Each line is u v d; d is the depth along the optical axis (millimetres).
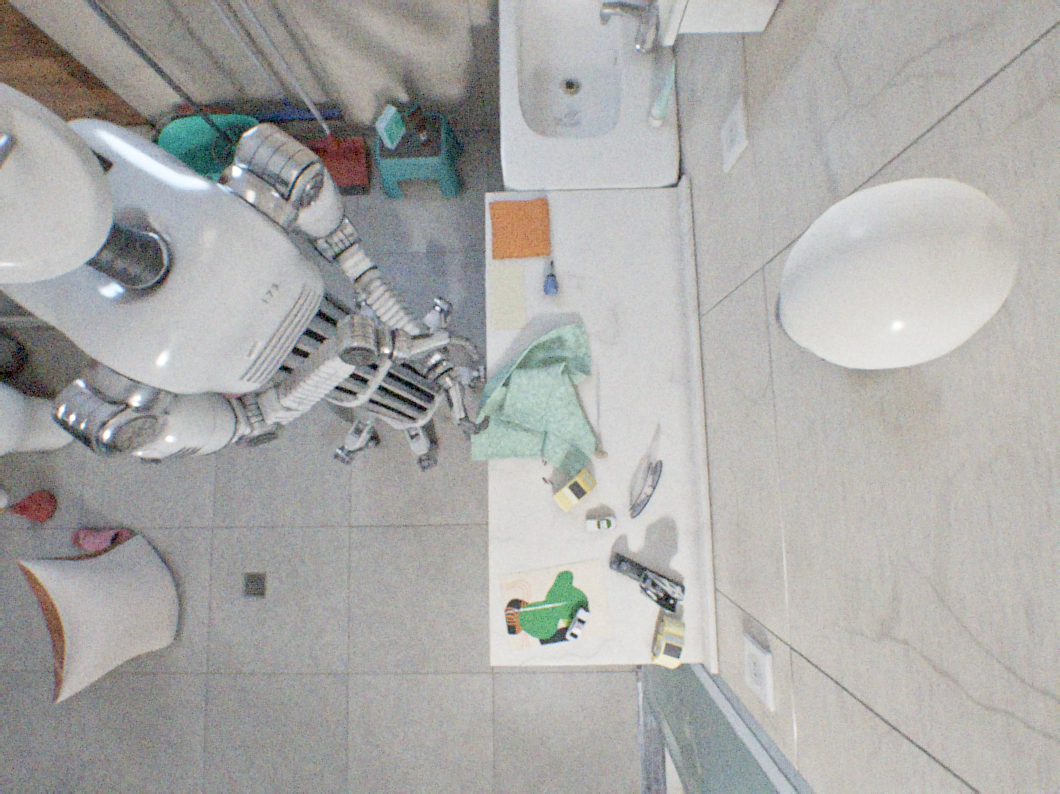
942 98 397
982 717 371
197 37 1561
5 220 303
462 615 1841
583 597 1013
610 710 1793
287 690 1821
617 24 1177
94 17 1468
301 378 814
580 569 1019
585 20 1281
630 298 1083
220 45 1597
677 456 1042
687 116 1069
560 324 1079
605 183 1114
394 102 1895
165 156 597
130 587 1623
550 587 1016
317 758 1792
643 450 1045
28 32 1507
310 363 805
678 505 1031
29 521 1910
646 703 1788
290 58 1663
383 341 779
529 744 1785
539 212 1087
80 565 1556
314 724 1806
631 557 1021
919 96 421
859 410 517
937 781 414
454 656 1825
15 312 1863
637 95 1137
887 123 462
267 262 626
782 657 693
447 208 2023
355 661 1829
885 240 295
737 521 849
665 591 926
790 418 662
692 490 1034
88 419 577
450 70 1740
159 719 1817
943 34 392
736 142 794
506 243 1090
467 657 1823
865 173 496
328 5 1466
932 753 420
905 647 454
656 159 1118
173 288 559
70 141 324
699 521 1003
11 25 1478
